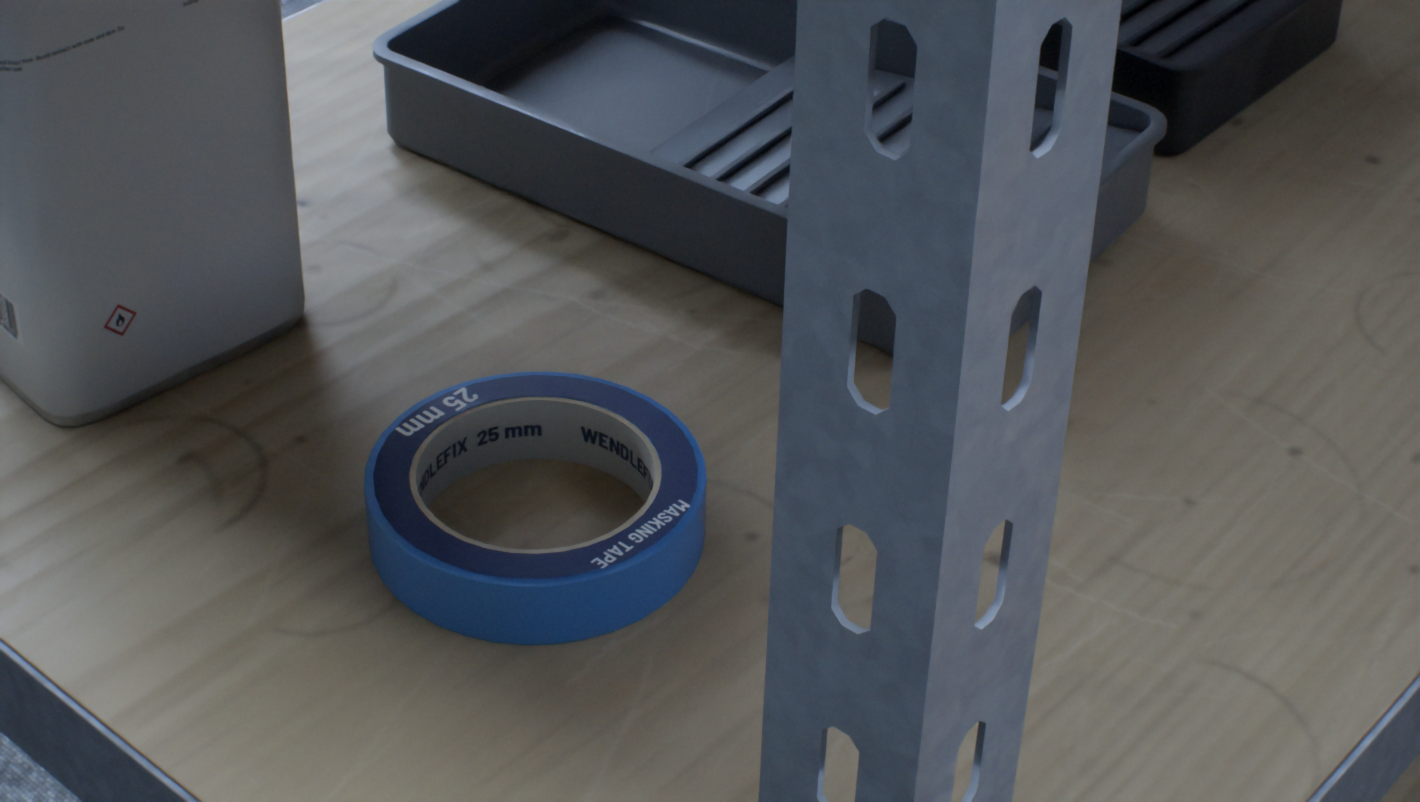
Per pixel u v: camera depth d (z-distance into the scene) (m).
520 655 0.739
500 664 0.736
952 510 0.406
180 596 0.757
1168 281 0.913
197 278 0.831
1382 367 0.870
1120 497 0.806
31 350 0.811
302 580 0.765
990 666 0.447
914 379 0.396
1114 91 0.988
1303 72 1.052
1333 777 0.700
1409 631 0.752
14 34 0.735
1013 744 0.473
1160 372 0.865
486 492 0.803
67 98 0.757
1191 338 0.883
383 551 0.755
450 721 0.715
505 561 0.736
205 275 0.833
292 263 0.863
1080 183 0.394
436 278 0.906
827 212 0.392
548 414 0.807
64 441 0.821
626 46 1.050
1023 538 0.434
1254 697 0.727
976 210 0.370
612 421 0.798
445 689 0.726
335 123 0.999
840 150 0.384
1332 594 0.767
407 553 0.740
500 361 0.864
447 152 0.963
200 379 0.852
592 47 1.049
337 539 0.782
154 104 0.783
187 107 0.793
